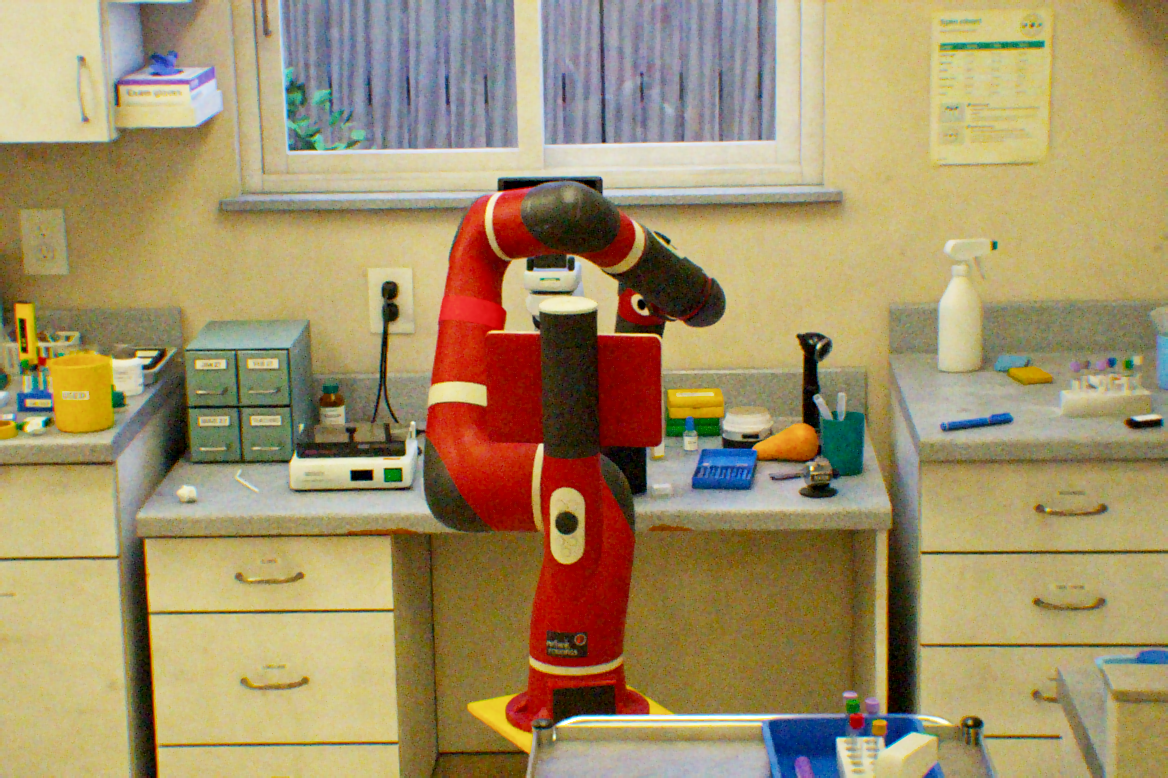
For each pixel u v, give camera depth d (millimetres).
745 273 4752
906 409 4391
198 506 4289
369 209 4754
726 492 4300
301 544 4274
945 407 4355
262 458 4564
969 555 4228
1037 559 4224
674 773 2843
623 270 3816
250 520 4241
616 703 3595
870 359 4780
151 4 4684
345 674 4324
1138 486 4188
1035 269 4727
